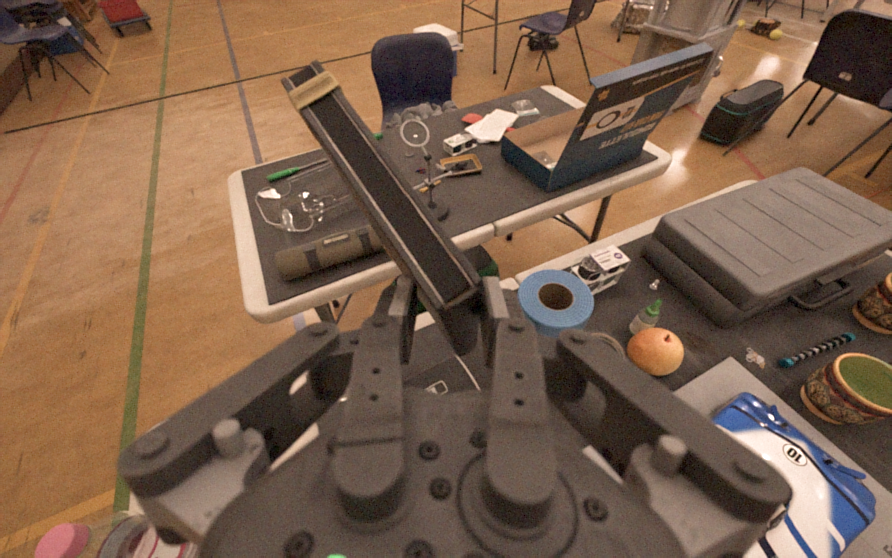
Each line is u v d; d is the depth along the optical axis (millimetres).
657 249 729
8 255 2014
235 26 4600
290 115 2925
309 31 4305
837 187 724
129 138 2821
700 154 2276
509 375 85
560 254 1796
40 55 4153
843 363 542
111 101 3297
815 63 1798
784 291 603
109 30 4792
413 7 4718
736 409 504
